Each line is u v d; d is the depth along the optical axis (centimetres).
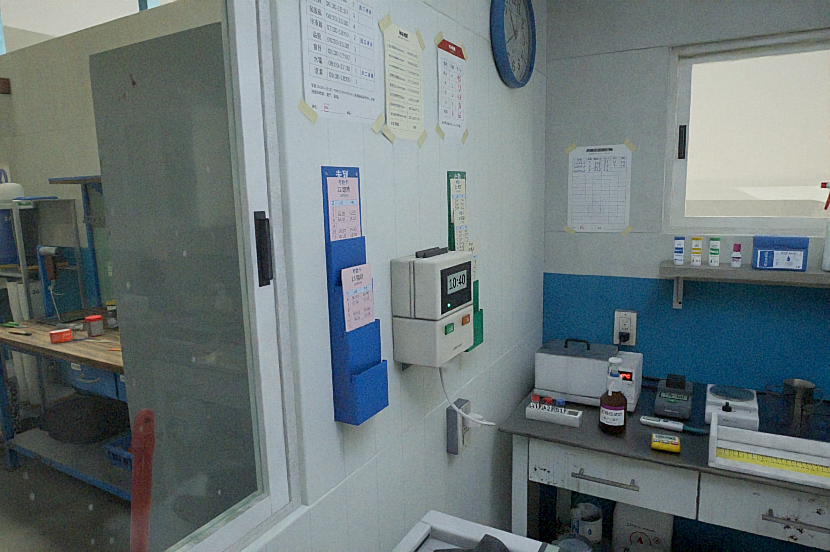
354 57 92.0
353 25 91.2
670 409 153.6
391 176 105.0
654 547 170.7
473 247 132.9
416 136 112.1
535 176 185.9
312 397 88.0
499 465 171.2
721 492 128.0
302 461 87.8
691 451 134.6
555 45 186.9
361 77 94.1
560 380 166.7
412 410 118.2
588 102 184.7
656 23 170.9
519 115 167.8
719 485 128.0
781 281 152.5
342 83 89.6
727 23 161.6
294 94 80.1
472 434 149.6
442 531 105.4
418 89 111.5
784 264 154.3
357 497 101.3
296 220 82.1
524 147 173.8
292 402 86.0
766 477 121.5
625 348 191.5
